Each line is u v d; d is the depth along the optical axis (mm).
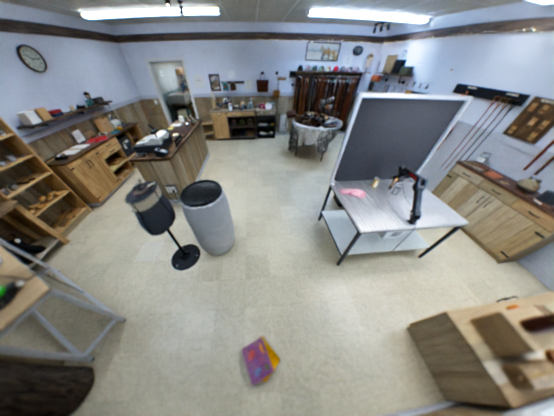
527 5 1700
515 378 823
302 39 3873
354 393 1196
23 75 2024
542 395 793
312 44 3958
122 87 3783
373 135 1689
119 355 1356
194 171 3205
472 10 2238
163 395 1188
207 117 4970
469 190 2235
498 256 1946
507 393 817
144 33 3598
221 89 4496
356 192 1902
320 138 3541
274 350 1400
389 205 1737
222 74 4263
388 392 1192
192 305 1666
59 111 2327
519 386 812
